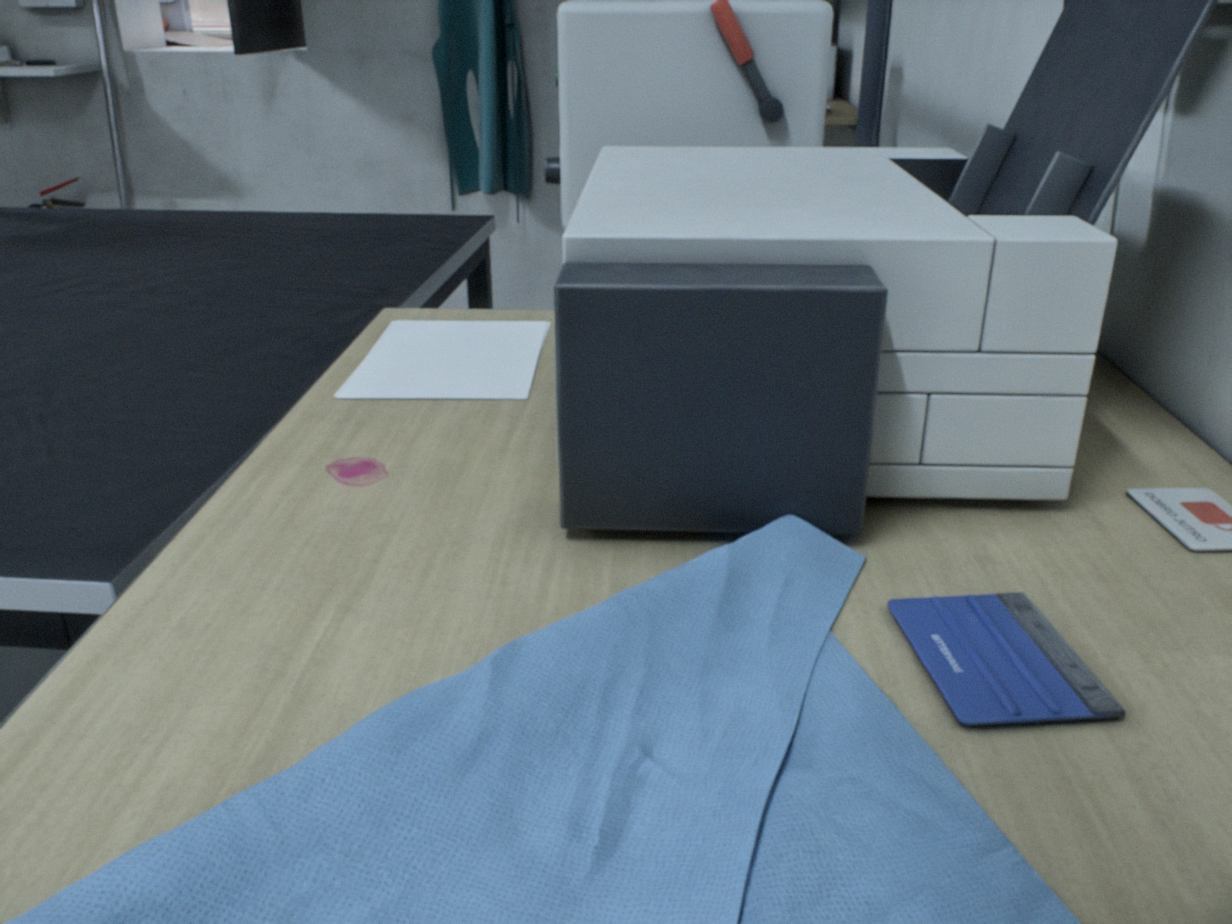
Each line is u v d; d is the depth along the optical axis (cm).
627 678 46.4
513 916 35.3
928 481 62.6
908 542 59.8
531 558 58.2
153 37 299.0
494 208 295.3
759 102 101.1
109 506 81.3
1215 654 49.6
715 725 44.5
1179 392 78.0
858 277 54.8
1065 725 44.8
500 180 282.7
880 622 52.2
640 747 43.1
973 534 60.7
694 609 51.0
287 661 49.2
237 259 157.5
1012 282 57.5
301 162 292.7
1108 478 67.7
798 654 49.3
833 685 47.3
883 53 184.7
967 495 62.9
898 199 67.3
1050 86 75.9
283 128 289.2
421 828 38.3
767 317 53.9
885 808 39.9
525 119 282.7
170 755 43.2
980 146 79.6
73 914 33.0
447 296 161.2
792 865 36.0
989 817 39.7
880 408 60.9
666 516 58.8
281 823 37.1
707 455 57.2
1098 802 40.6
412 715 41.7
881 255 57.3
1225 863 37.7
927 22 156.4
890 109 181.4
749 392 55.6
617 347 54.9
